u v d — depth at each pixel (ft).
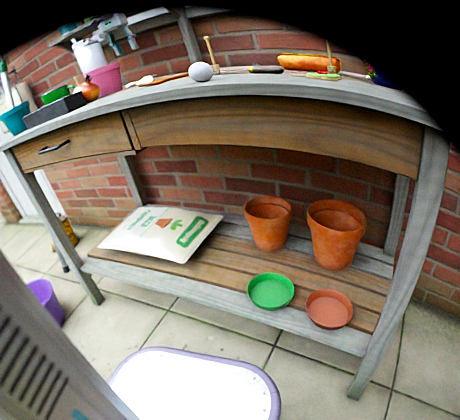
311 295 2.668
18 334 0.596
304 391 3.021
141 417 2.341
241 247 3.371
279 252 3.190
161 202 4.523
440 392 2.492
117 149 1.896
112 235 3.808
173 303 4.155
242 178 3.416
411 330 3.015
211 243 3.532
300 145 1.258
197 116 1.405
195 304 4.050
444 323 2.903
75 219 6.140
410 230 1.204
